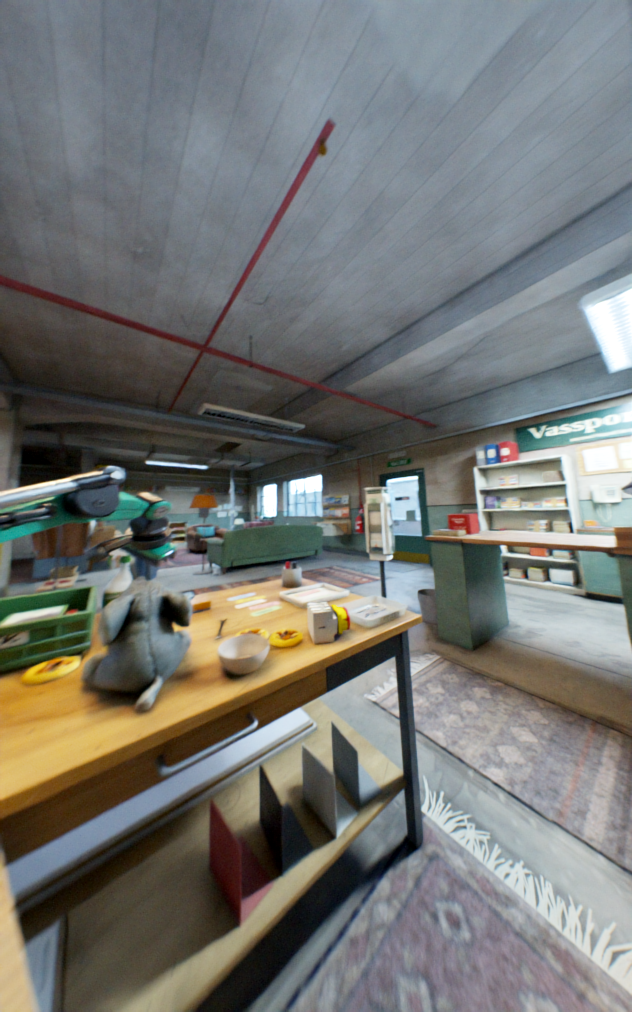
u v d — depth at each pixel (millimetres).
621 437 2736
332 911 596
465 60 989
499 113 1124
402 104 1093
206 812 662
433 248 1696
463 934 558
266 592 1042
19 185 1331
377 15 896
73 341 2512
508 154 1254
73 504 253
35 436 4086
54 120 1116
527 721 1114
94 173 1291
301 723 884
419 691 1313
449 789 852
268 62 985
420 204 1451
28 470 6693
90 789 357
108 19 893
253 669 515
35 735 376
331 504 6099
